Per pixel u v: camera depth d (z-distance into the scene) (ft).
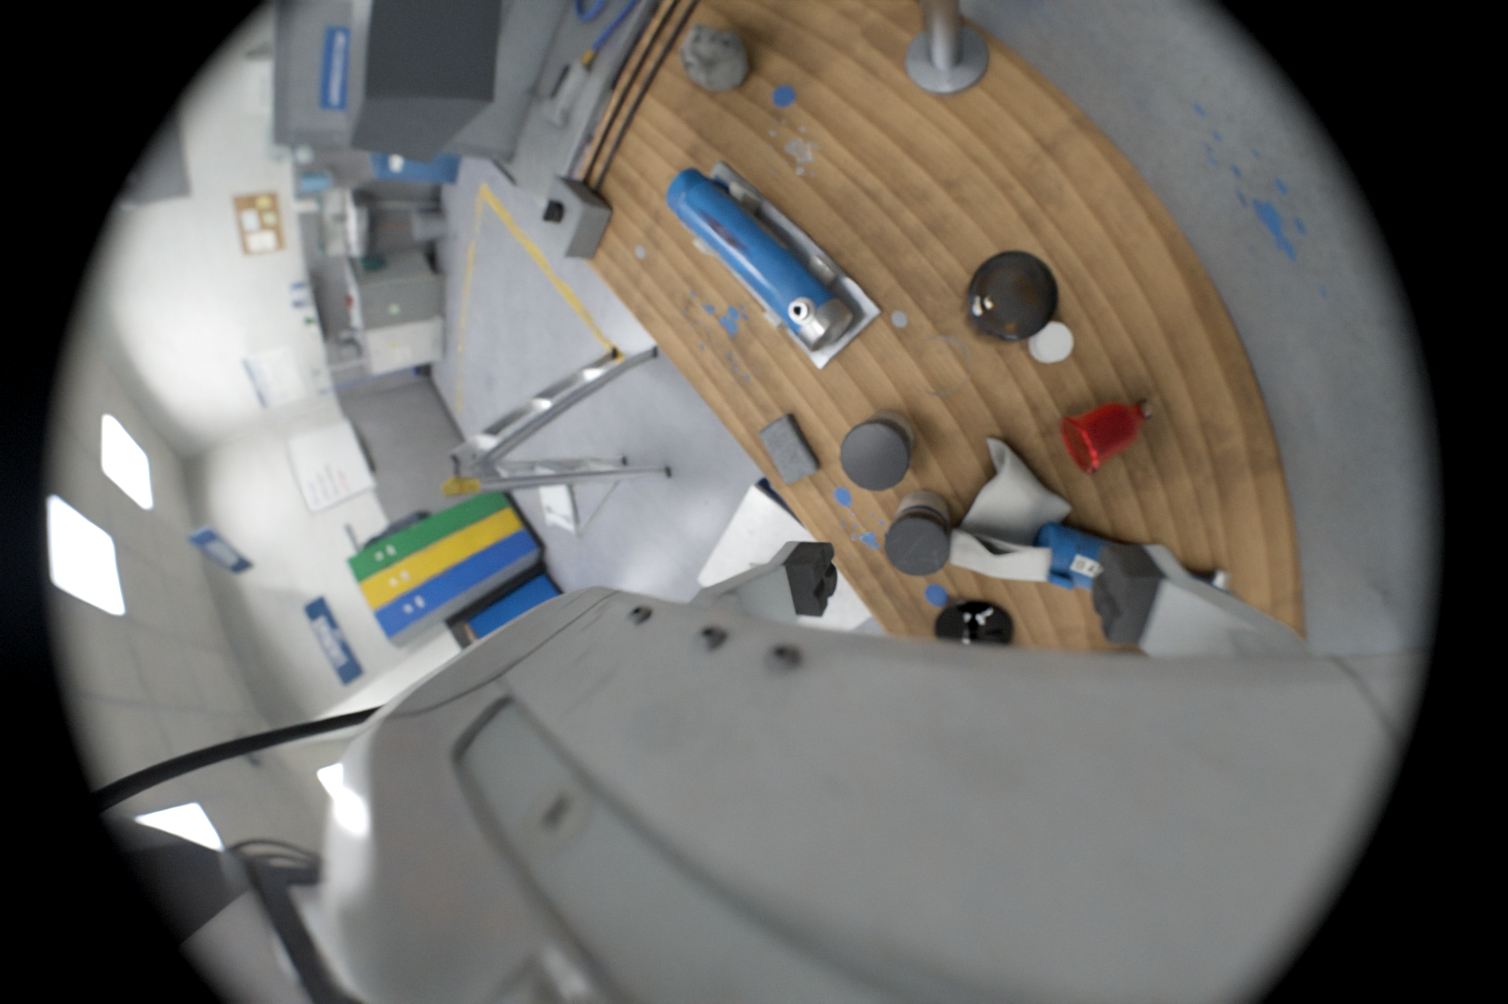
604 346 5.818
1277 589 0.574
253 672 4.767
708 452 5.645
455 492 10.668
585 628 0.238
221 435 5.376
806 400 1.440
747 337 1.444
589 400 6.700
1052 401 0.933
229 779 2.455
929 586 1.498
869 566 1.632
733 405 1.643
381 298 6.696
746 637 0.186
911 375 1.170
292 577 6.435
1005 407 1.033
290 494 7.036
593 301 5.478
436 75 0.289
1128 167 0.474
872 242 1.015
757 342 1.432
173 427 3.682
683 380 5.261
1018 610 1.295
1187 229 0.445
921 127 0.732
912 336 1.104
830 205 1.016
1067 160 0.567
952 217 0.843
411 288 7.258
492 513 10.471
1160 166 0.384
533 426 3.956
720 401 1.671
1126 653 1.031
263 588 5.695
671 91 1.002
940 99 0.652
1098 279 0.688
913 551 1.168
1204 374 0.592
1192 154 0.276
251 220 2.955
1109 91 0.337
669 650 0.193
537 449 8.816
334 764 6.568
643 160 1.239
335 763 6.654
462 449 3.931
